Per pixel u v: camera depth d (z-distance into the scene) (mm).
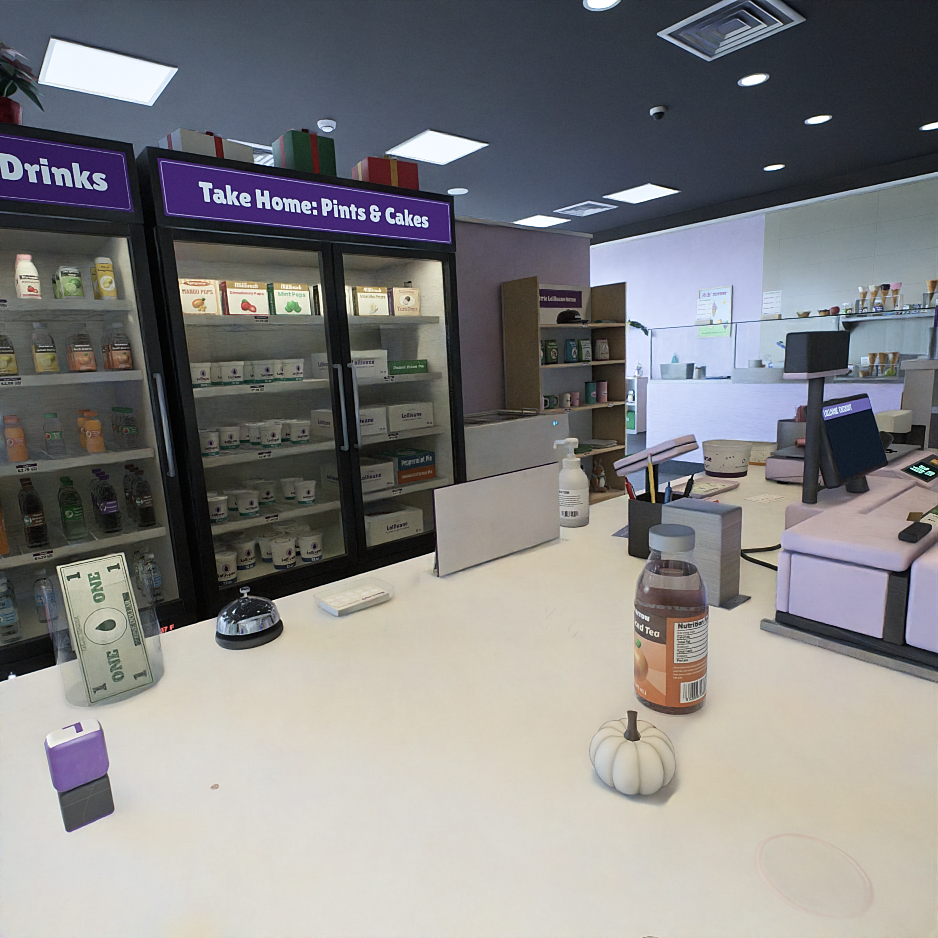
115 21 2998
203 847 451
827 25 3372
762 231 7336
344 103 4077
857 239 6604
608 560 1023
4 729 616
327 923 385
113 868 436
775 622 741
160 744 579
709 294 7947
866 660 664
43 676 721
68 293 2126
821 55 3725
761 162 5884
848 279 6728
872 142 5444
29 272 2041
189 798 504
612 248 8972
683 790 485
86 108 3959
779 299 5030
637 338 8889
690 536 559
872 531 706
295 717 612
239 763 545
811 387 925
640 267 8669
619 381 4653
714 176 6293
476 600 883
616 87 4037
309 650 754
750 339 7648
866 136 5273
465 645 747
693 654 565
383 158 2913
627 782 468
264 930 382
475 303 4062
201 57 3384
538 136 4878
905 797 466
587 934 369
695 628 560
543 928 375
